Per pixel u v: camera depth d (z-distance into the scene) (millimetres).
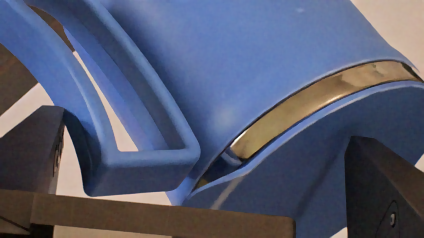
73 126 322
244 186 327
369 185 304
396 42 763
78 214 229
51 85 330
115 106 372
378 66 334
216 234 230
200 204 323
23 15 331
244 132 325
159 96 336
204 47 340
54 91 329
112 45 348
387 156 311
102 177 306
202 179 333
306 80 326
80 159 317
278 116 322
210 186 318
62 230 226
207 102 335
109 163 303
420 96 344
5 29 336
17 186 239
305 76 326
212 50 338
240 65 333
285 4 343
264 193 335
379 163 301
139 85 342
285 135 320
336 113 322
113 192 314
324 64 329
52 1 358
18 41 335
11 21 334
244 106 327
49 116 313
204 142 332
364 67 331
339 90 324
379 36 355
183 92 340
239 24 339
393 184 279
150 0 352
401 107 341
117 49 347
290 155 326
